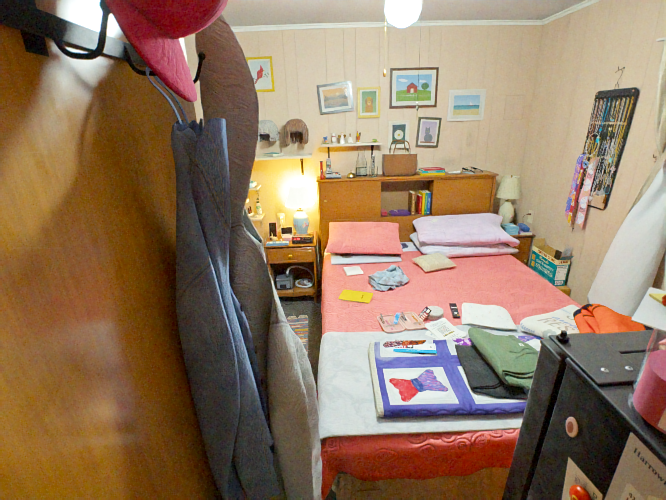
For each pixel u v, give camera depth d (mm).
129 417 405
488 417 1243
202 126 461
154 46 329
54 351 299
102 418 357
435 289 2218
